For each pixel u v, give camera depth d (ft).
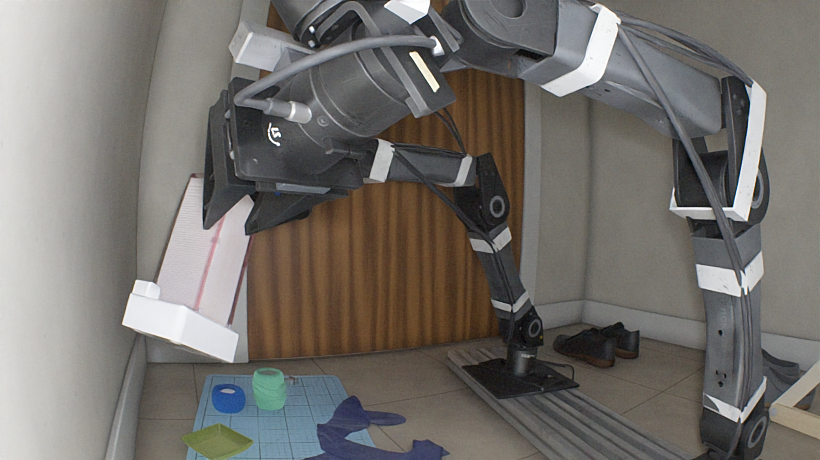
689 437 1.913
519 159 4.496
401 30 0.766
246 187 0.903
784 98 2.731
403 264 3.907
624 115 4.626
